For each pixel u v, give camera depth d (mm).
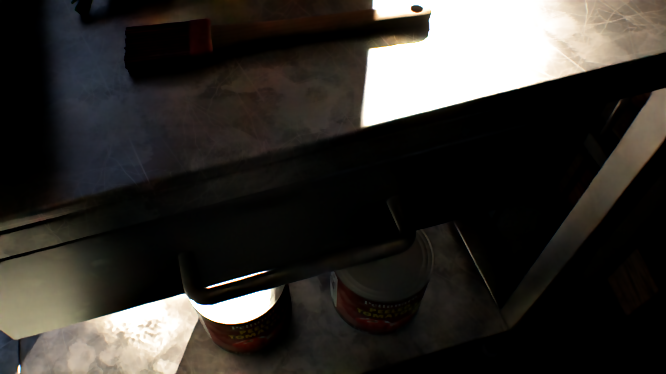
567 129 406
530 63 360
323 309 957
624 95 385
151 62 372
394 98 350
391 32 384
